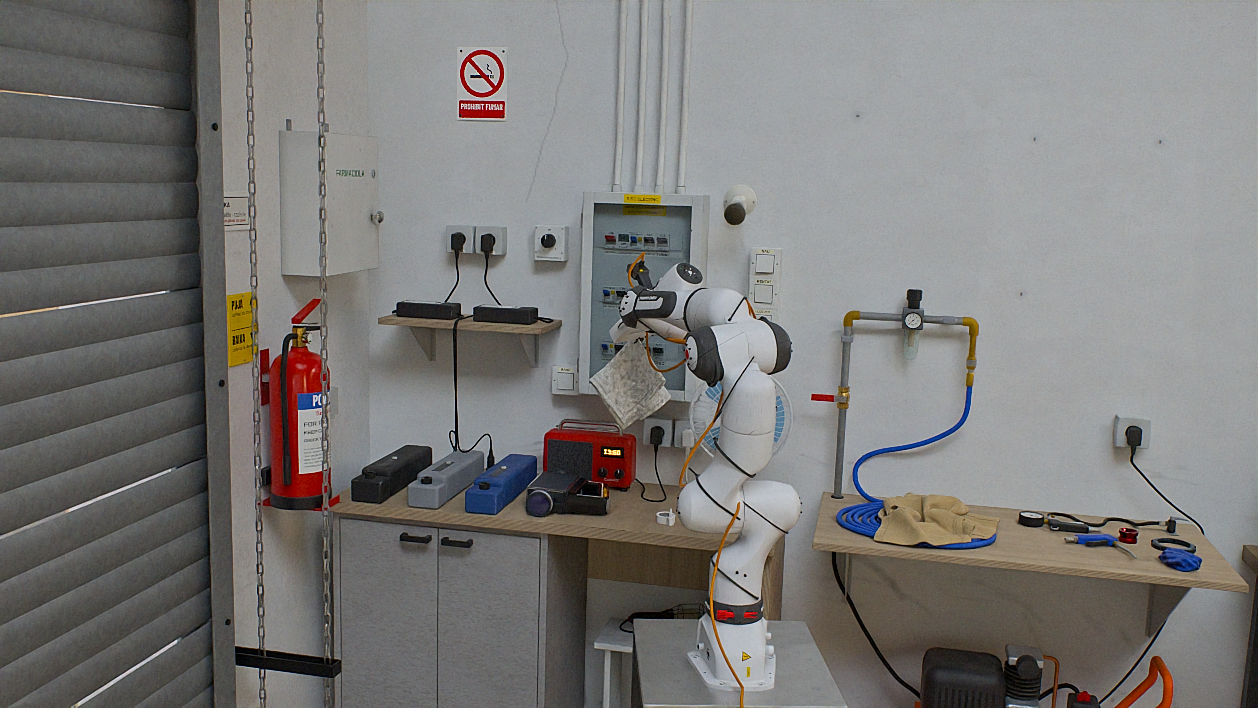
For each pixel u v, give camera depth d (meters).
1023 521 2.922
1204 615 3.013
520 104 3.221
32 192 1.979
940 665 2.868
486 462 3.406
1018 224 2.972
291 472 2.798
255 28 2.714
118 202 2.200
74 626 2.137
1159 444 2.974
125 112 2.205
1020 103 2.927
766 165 3.093
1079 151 2.913
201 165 2.372
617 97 3.130
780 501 2.322
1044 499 3.060
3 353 1.928
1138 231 2.910
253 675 2.899
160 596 2.383
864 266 3.075
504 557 2.958
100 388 2.174
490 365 3.357
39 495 2.029
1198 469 2.962
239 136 2.678
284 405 2.750
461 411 3.399
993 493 3.088
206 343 2.432
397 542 3.021
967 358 3.001
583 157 3.203
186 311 2.423
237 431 2.752
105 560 2.203
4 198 1.916
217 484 2.507
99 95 2.148
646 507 3.054
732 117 3.094
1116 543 2.763
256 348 2.803
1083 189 2.924
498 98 3.227
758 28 3.045
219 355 2.482
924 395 3.090
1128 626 3.060
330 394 3.101
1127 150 2.887
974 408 3.066
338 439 3.275
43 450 2.032
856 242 3.070
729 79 3.081
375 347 3.431
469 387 3.382
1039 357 3.009
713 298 2.336
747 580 2.334
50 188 2.024
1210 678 3.033
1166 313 2.924
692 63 3.097
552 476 3.087
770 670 2.343
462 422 3.404
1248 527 2.956
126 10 2.201
